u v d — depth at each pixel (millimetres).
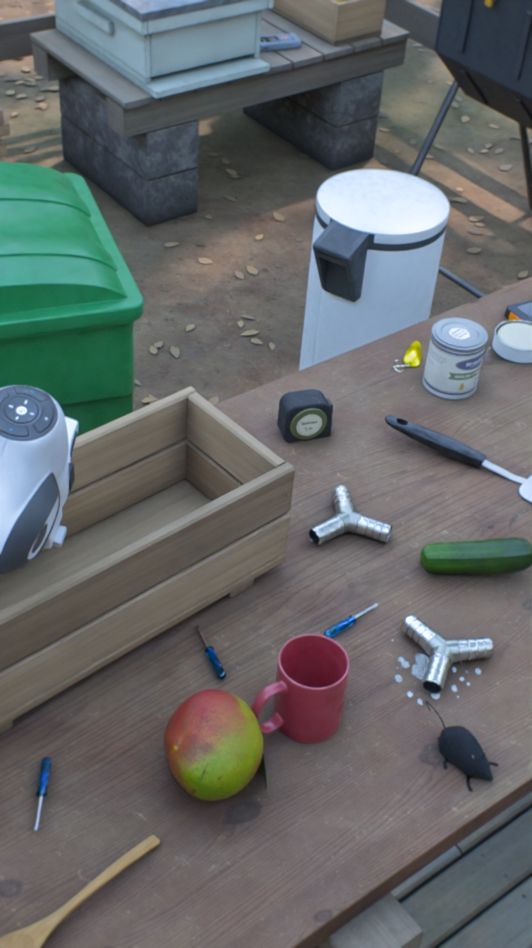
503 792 1364
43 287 2019
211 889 1251
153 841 1278
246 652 1491
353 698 1448
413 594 1586
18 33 4042
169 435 1602
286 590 1576
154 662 1469
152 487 1637
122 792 1330
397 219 2703
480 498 1742
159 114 3592
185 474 1672
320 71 3891
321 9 3886
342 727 1415
